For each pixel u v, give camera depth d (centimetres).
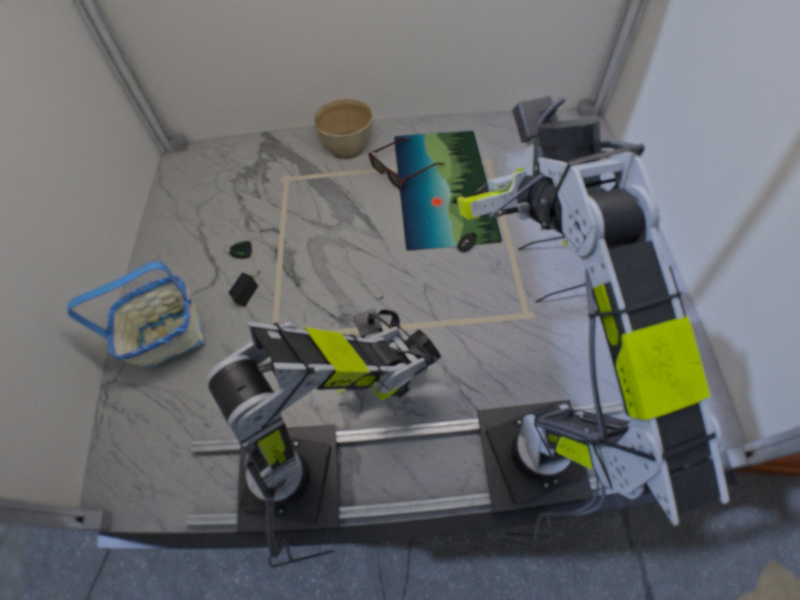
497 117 126.0
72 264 82.3
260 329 42.1
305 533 74.4
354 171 116.2
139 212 109.6
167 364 90.4
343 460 80.4
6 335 63.5
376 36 103.2
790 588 123.7
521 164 116.3
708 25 76.0
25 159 69.3
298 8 94.6
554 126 39.8
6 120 64.2
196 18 92.8
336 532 74.5
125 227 102.8
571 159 40.3
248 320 95.1
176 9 90.0
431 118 126.2
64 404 76.1
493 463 77.0
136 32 92.9
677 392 34.6
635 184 38.4
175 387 87.8
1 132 63.2
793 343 66.5
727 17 70.4
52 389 73.3
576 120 42.5
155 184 116.8
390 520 75.1
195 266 102.6
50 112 75.7
